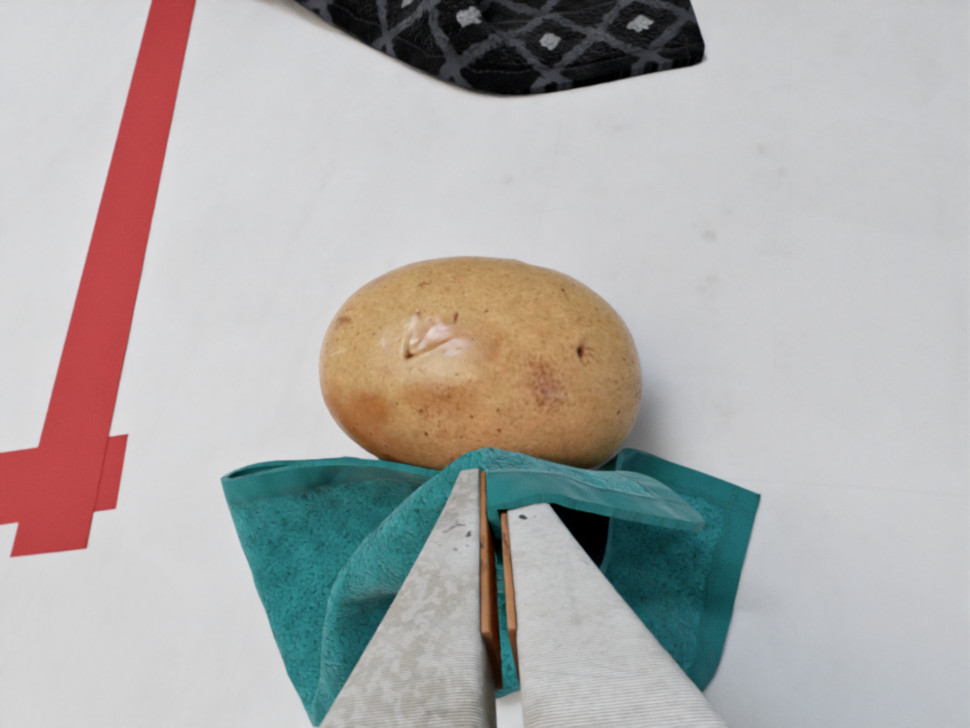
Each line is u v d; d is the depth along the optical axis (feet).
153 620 0.553
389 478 0.495
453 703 0.219
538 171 0.736
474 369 0.424
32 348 0.711
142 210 0.789
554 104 0.783
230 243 0.746
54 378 0.688
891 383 0.565
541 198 0.716
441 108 0.806
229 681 0.521
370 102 0.829
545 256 0.678
